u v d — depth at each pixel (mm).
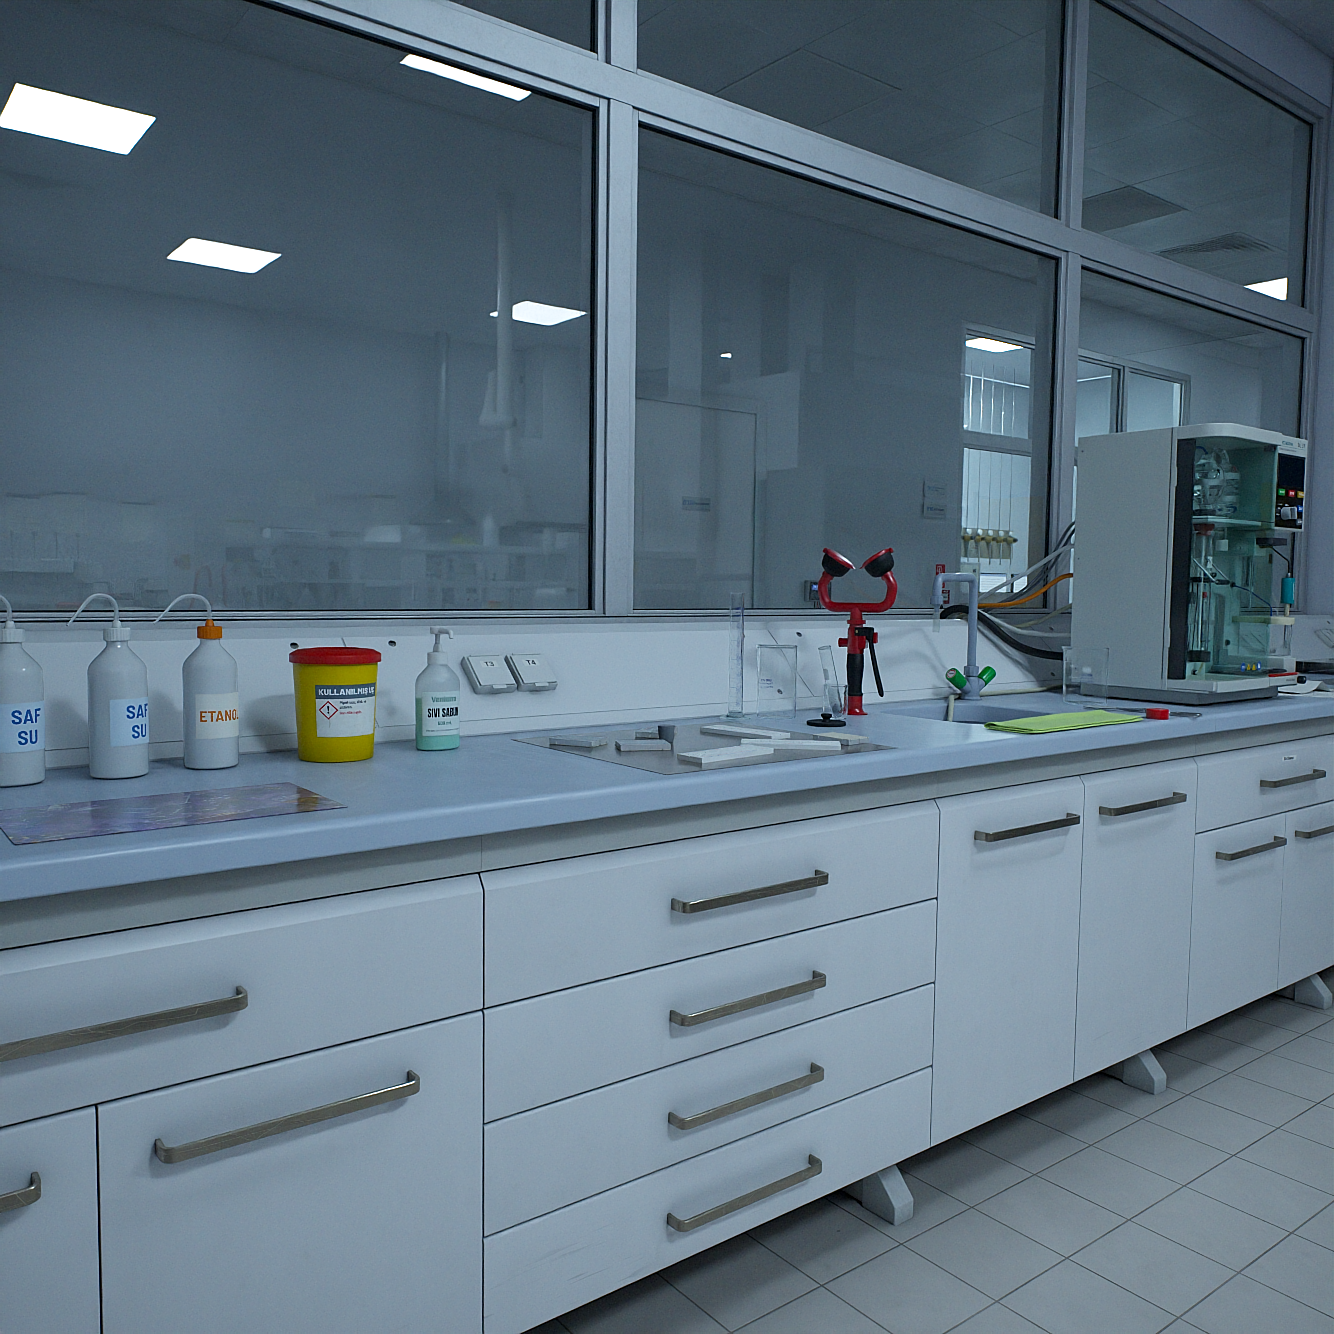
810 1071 1818
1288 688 3091
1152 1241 2020
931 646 2927
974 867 2050
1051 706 2624
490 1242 1468
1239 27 4029
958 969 2039
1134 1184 2213
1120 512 2775
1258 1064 2785
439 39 2189
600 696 2208
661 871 1605
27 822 1234
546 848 1494
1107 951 2343
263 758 1708
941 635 2993
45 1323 1149
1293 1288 1888
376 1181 1364
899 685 2722
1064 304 3507
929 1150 2337
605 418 2487
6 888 1073
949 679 2713
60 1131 1147
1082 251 3533
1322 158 4492
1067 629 3362
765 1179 1770
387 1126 1369
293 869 1286
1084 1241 2017
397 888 1371
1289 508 2775
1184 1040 2928
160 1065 1203
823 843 1804
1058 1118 2486
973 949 2063
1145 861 2414
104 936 1173
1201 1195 2176
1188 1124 2466
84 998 1153
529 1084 1490
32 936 1128
